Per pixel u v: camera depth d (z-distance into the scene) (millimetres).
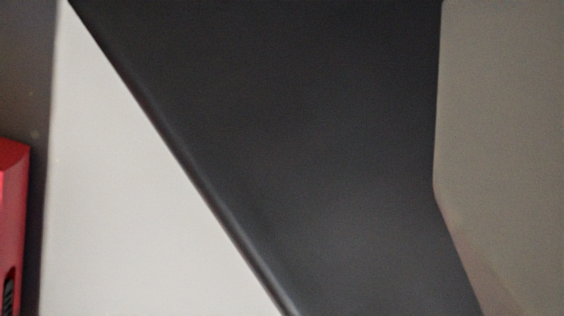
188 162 197
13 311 218
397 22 185
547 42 99
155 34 192
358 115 190
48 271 221
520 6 105
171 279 217
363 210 194
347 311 199
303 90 191
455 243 90
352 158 192
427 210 192
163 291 218
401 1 184
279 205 196
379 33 186
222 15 189
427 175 191
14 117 214
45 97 212
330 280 198
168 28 191
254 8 188
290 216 197
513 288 80
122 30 193
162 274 217
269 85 191
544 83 95
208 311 218
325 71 189
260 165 195
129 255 217
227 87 192
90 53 208
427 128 189
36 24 209
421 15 184
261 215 197
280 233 198
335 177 193
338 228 196
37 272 221
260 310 216
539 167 88
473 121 94
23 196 213
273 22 188
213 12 190
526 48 100
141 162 212
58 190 216
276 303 202
